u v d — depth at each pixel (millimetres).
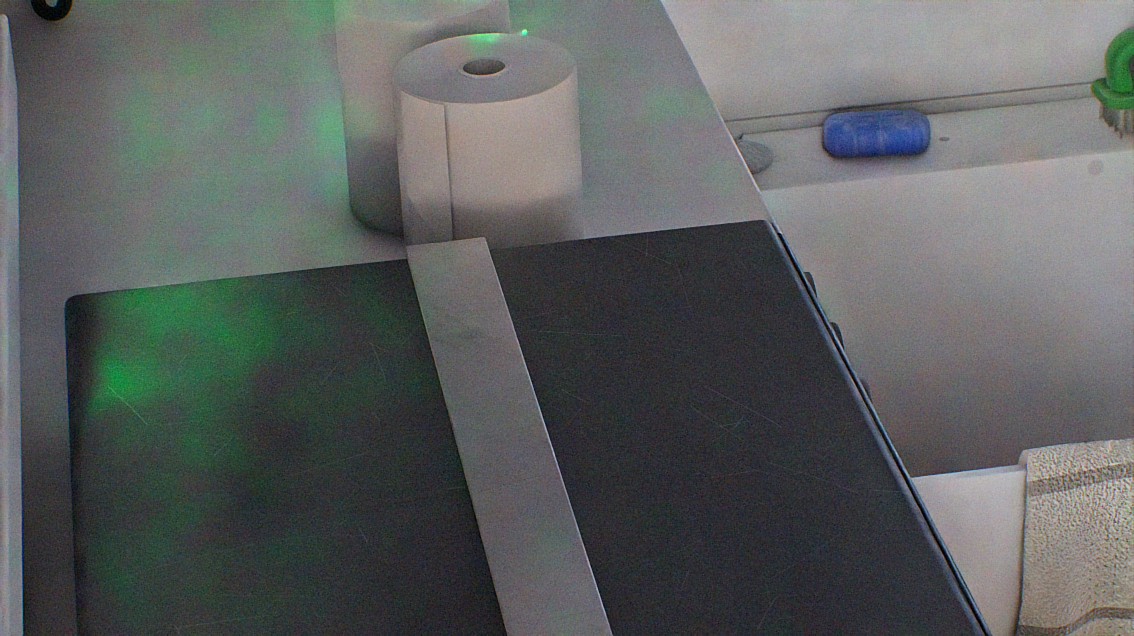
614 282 949
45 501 944
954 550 2151
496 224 1013
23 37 1281
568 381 894
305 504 839
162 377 908
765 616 780
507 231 1015
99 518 838
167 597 801
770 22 2613
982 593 2173
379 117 1079
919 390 2637
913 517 819
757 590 791
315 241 1096
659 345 911
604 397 885
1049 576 2143
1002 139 2611
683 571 801
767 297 936
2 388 827
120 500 846
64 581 902
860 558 802
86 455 869
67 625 881
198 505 842
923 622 774
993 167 2569
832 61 2637
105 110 1209
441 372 898
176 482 853
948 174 2565
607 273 955
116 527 833
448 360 905
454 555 813
